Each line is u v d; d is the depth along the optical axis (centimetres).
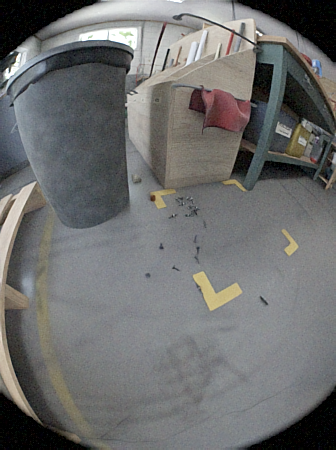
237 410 11.1
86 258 39.7
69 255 39.7
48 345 20.3
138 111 70.9
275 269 39.6
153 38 110.1
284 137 55.0
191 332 28.5
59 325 25.3
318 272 37.0
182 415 12.4
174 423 10.3
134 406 14.0
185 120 42.9
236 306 32.5
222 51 30.8
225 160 63.0
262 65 26.4
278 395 10.3
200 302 33.6
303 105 49.3
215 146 55.3
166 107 39.2
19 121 15.5
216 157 60.0
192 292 35.4
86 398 12.7
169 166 55.7
